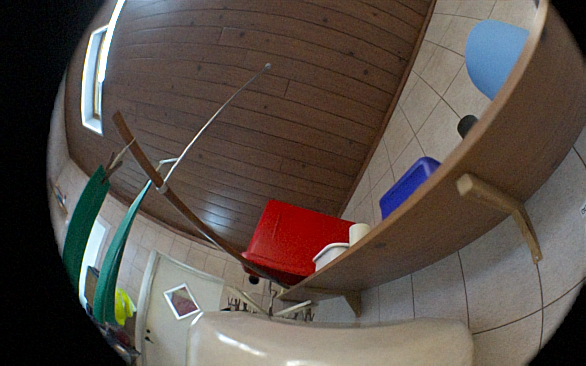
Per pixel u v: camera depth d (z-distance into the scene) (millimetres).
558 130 116
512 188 213
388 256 394
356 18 795
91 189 112
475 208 252
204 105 975
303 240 807
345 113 1069
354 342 142
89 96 703
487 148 165
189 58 809
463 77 509
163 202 1327
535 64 78
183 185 1247
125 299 577
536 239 181
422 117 740
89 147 901
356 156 1208
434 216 266
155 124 979
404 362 101
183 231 1515
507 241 264
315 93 1004
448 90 590
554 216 155
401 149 855
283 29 809
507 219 284
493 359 107
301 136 1125
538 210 203
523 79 97
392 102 1026
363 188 1157
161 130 1009
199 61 838
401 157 839
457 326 157
